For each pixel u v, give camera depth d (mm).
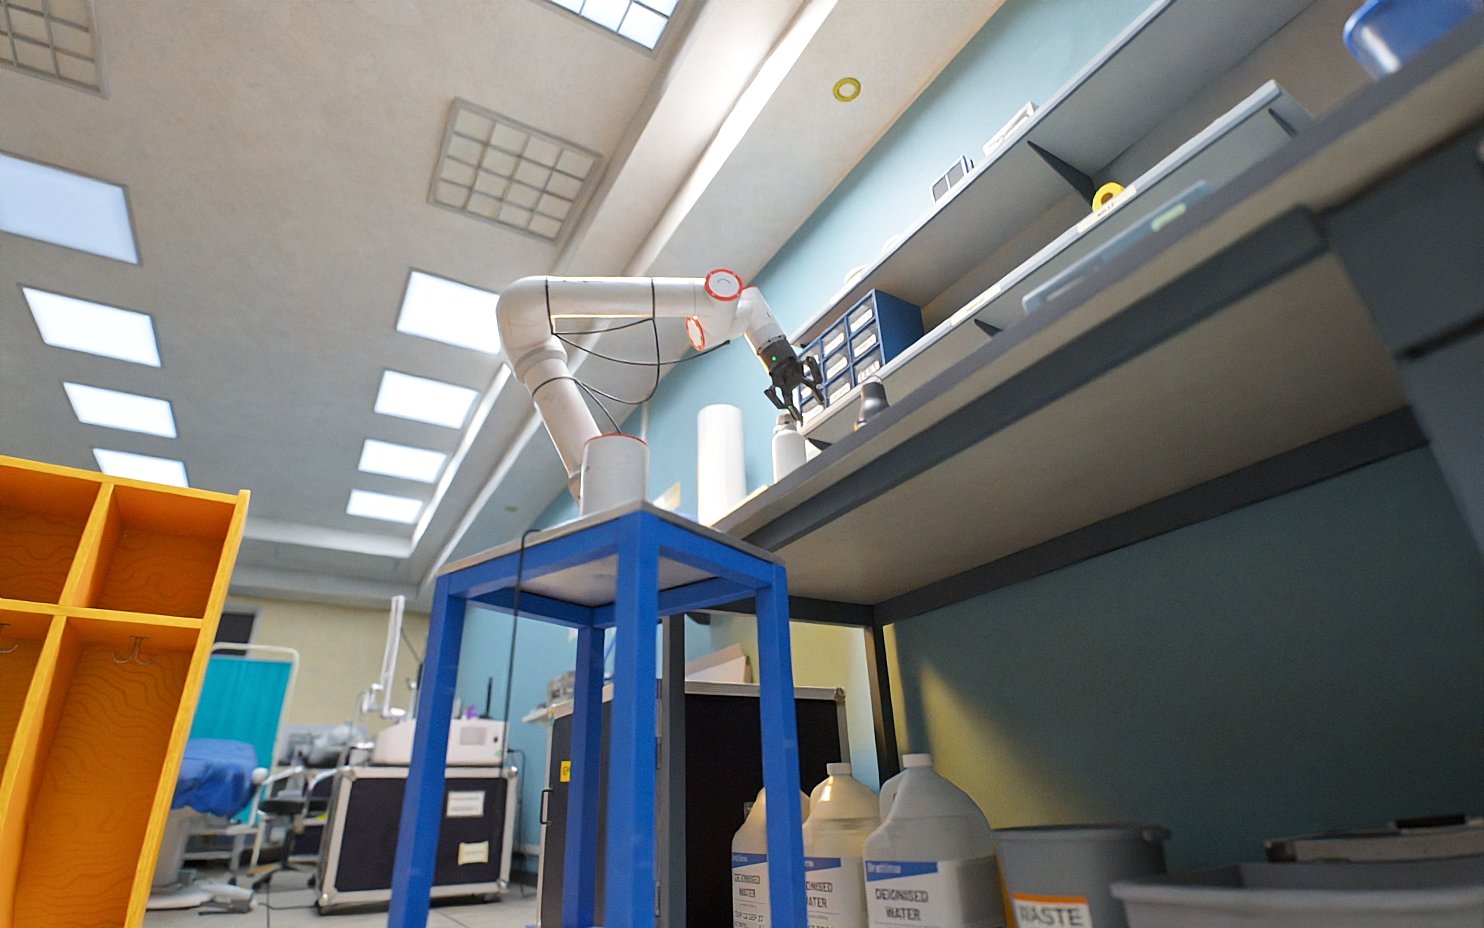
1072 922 840
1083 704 1454
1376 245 616
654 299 1438
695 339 1588
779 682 1104
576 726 1325
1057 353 873
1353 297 801
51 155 2922
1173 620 1334
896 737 1883
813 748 1822
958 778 1684
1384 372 953
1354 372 951
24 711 1612
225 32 2504
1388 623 1056
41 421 4866
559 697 3264
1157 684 1335
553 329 1498
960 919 1002
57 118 2767
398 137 2938
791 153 2593
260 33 2515
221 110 2784
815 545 1508
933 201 1834
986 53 2114
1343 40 1231
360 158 3023
